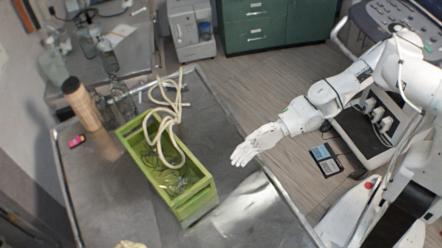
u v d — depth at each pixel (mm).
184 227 896
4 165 850
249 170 1012
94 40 1419
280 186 977
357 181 2062
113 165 974
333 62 2633
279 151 2125
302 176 2044
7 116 904
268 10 2211
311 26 2464
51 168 1207
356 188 1599
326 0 2285
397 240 1169
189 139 1051
